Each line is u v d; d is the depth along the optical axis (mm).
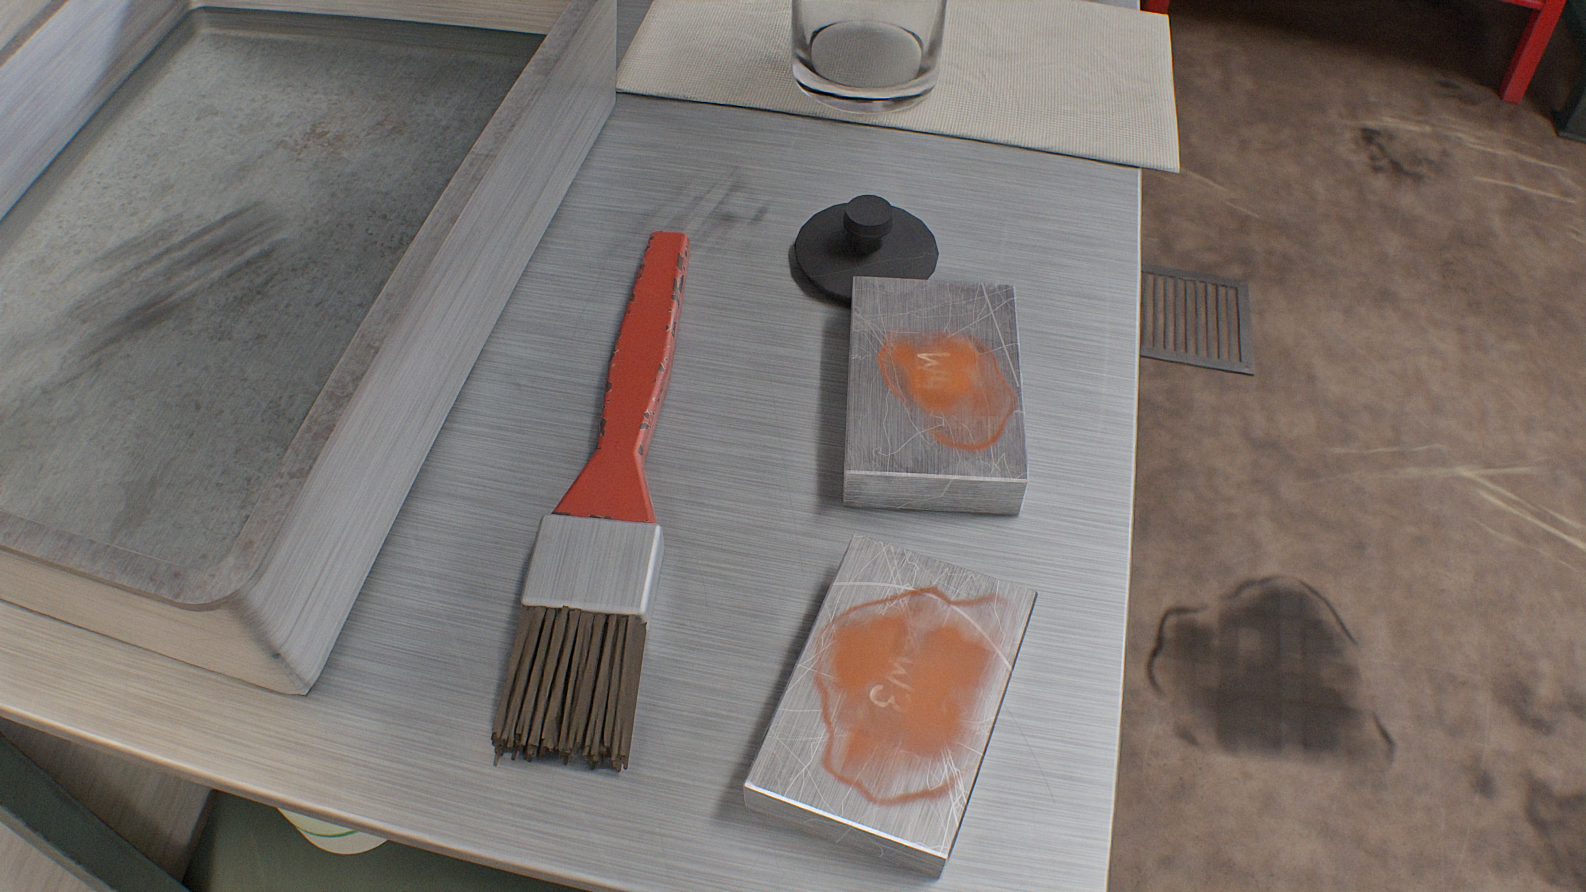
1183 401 1552
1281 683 1300
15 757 515
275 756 352
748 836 342
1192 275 1691
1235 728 1267
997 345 433
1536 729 1255
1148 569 1394
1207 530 1428
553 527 390
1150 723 1273
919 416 412
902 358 427
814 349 457
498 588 392
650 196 510
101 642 374
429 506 411
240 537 301
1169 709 1283
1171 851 1183
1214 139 1893
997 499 405
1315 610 1359
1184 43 2064
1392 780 1224
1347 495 1461
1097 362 455
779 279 480
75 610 357
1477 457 1500
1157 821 1204
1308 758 1244
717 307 470
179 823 728
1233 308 1658
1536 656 1315
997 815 346
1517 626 1341
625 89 554
